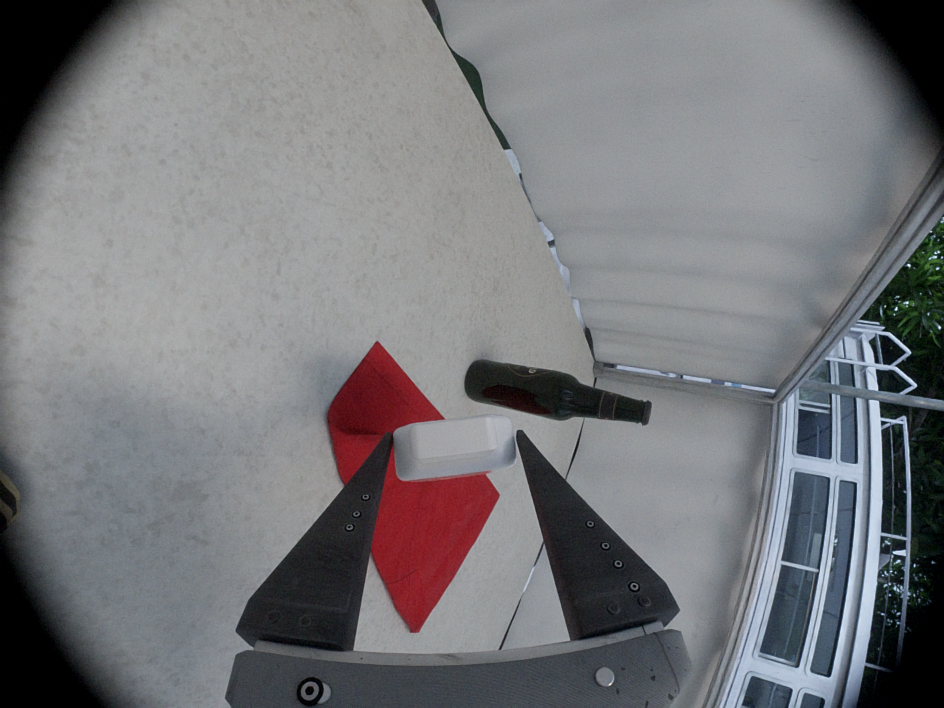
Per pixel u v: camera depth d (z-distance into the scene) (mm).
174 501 163
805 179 277
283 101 184
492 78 357
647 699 59
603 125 358
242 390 204
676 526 729
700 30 213
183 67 124
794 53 181
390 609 359
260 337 212
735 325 593
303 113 200
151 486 150
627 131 352
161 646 143
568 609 95
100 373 124
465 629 546
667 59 247
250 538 211
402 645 386
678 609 85
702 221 416
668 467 812
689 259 497
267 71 167
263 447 221
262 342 214
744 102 247
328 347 263
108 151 108
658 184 396
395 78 259
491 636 671
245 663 62
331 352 266
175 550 160
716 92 252
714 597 592
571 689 64
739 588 574
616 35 256
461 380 428
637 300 647
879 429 1510
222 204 171
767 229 368
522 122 396
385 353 315
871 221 262
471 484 479
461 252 392
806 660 1116
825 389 907
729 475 718
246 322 201
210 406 184
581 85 311
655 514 769
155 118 122
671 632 76
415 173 310
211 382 184
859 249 308
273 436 228
